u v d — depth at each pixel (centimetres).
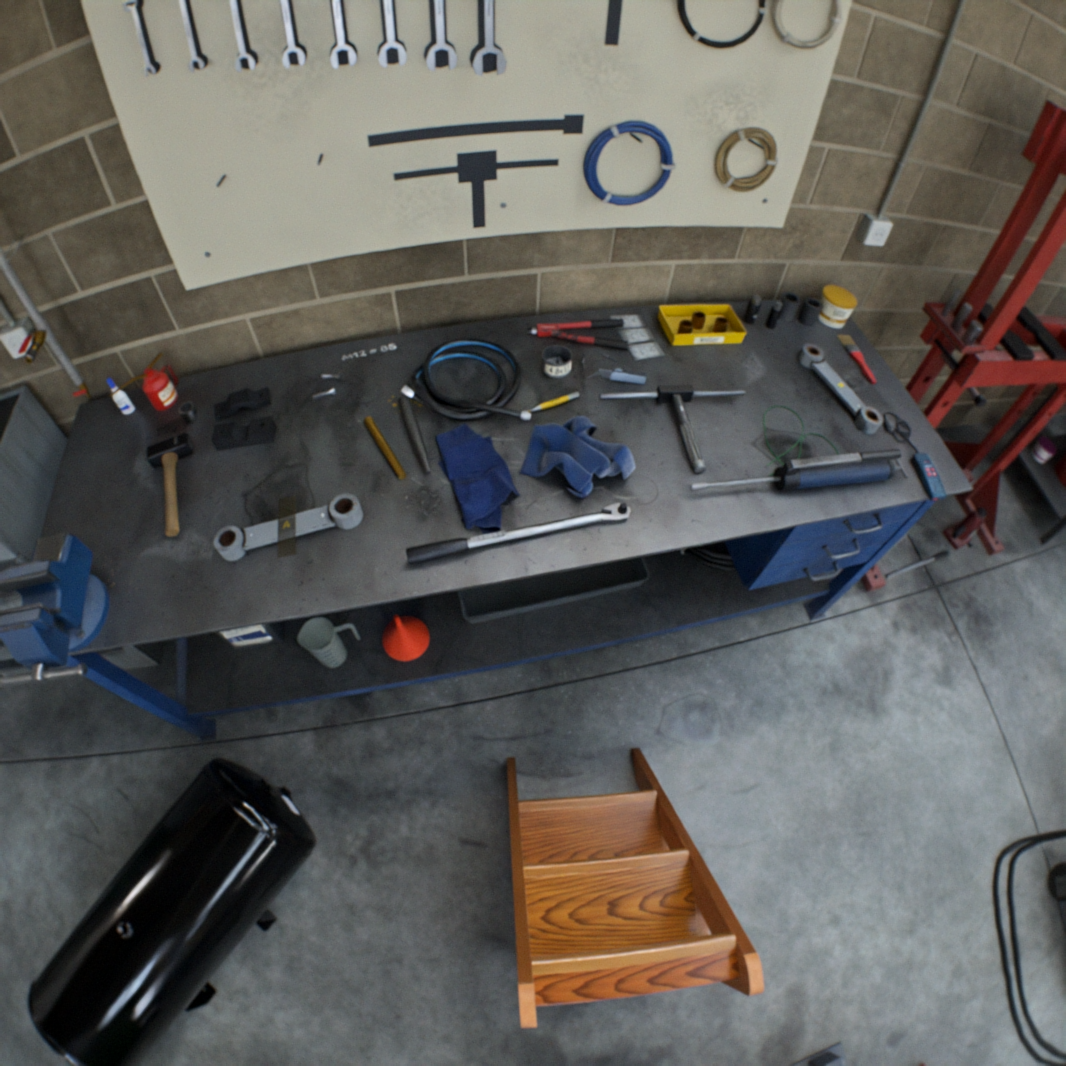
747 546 159.8
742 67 102.5
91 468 125.6
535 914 113.2
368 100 97.1
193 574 111.5
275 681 170.1
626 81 103.6
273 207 111.8
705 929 111.3
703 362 148.7
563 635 182.0
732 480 128.1
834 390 143.6
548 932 111.1
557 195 126.5
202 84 83.3
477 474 125.9
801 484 124.0
